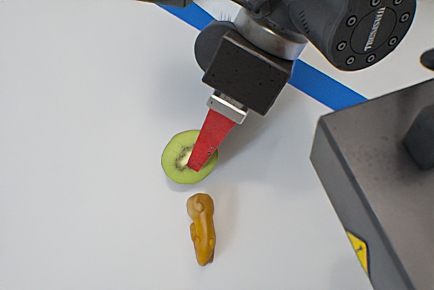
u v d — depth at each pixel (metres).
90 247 0.374
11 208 0.384
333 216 0.391
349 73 0.449
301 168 0.407
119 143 0.411
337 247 0.380
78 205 0.387
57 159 0.403
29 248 0.372
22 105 0.424
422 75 0.451
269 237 0.382
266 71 0.279
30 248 0.372
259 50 0.282
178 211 0.388
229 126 0.318
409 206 0.104
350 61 0.234
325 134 0.119
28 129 0.414
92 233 0.378
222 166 0.406
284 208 0.392
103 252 0.372
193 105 0.429
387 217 0.103
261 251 0.377
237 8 0.292
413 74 0.451
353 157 0.113
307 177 0.404
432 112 0.097
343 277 0.370
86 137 0.413
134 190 0.394
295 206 0.393
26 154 0.404
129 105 0.427
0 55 0.445
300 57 0.455
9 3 0.470
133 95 0.432
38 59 0.444
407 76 0.450
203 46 0.304
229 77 0.289
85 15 0.467
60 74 0.438
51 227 0.379
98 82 0.436
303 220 0.388
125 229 0.380
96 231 0.379
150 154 0.408
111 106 0.426
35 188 0.392
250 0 0.265
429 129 0.097
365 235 0.113
